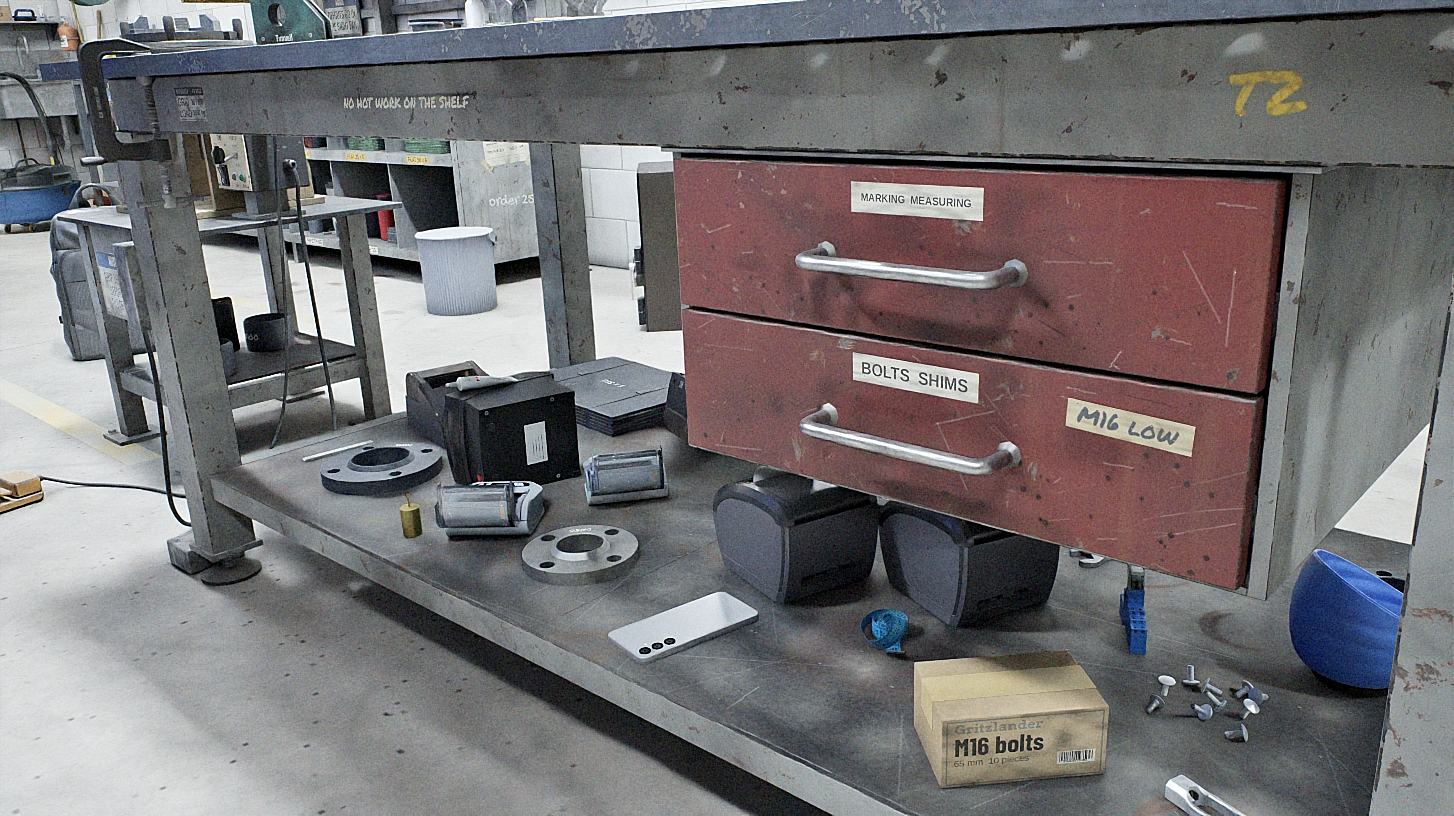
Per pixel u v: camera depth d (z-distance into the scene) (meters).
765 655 1.228
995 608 1.278
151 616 1.819
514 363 3.270
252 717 1.519
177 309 1.783
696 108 0.918
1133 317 0.708
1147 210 0.685
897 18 0.693
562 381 2.180
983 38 0.733
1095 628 1.254
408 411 2.050
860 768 1.027
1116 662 1.184
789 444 0.936
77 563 2.032
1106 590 1.340
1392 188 0.768
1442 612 0.626
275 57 1.217
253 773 1.397
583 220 2.367
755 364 0.940
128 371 2.636
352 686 1.585
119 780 1.394
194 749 1.452
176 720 1.520
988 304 0.776
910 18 0.687
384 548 1.546
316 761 1.416
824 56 0.821
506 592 1.401
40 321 4.144
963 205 0.769
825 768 1.030
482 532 1.557
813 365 0.897
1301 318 0.660
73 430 2.816
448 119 1.151
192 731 1.492
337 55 1.133
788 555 1.306
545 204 2.331
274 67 1.224
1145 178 0.681
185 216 1.767
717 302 0.951
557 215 2.315
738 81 0.881
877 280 0.834
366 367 2.693
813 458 0.922
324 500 1.730
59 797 1.366
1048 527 0.788
